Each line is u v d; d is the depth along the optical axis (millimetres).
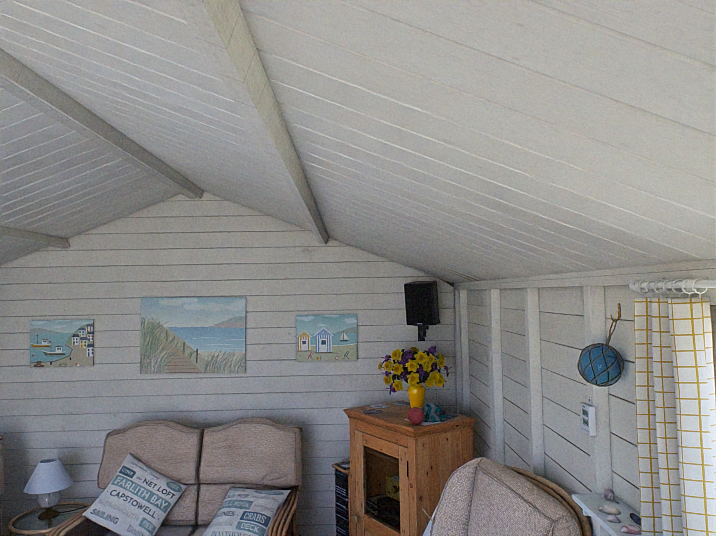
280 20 756
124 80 1453
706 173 744
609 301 1647
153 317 3796
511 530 1829
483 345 3207
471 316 3507
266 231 3851
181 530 3233
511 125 818
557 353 2064
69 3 1017
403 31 662
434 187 1357
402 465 2987
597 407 1662
